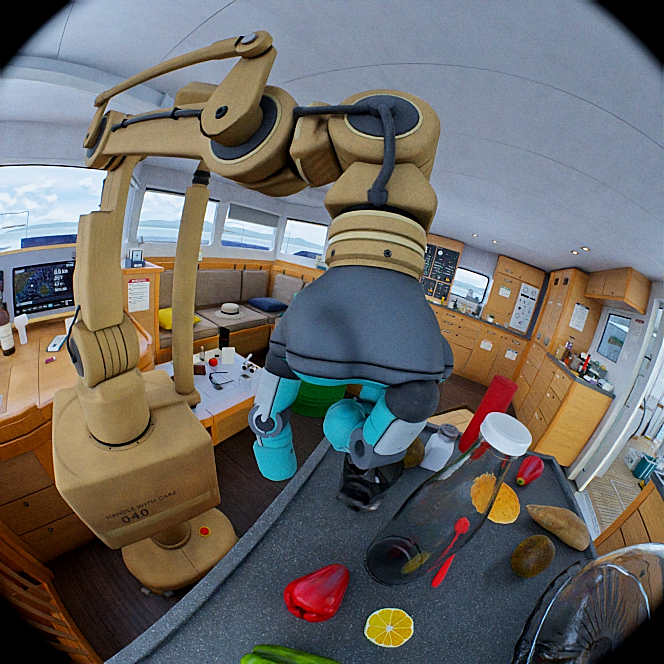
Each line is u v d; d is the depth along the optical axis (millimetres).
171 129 142
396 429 100
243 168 137
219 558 558
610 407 1198
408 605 164
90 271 237
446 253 3476
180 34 255
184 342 485
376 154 109
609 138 269
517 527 271
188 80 569
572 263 1859
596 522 798
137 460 317
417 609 157
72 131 449
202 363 1540
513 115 514
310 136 122
